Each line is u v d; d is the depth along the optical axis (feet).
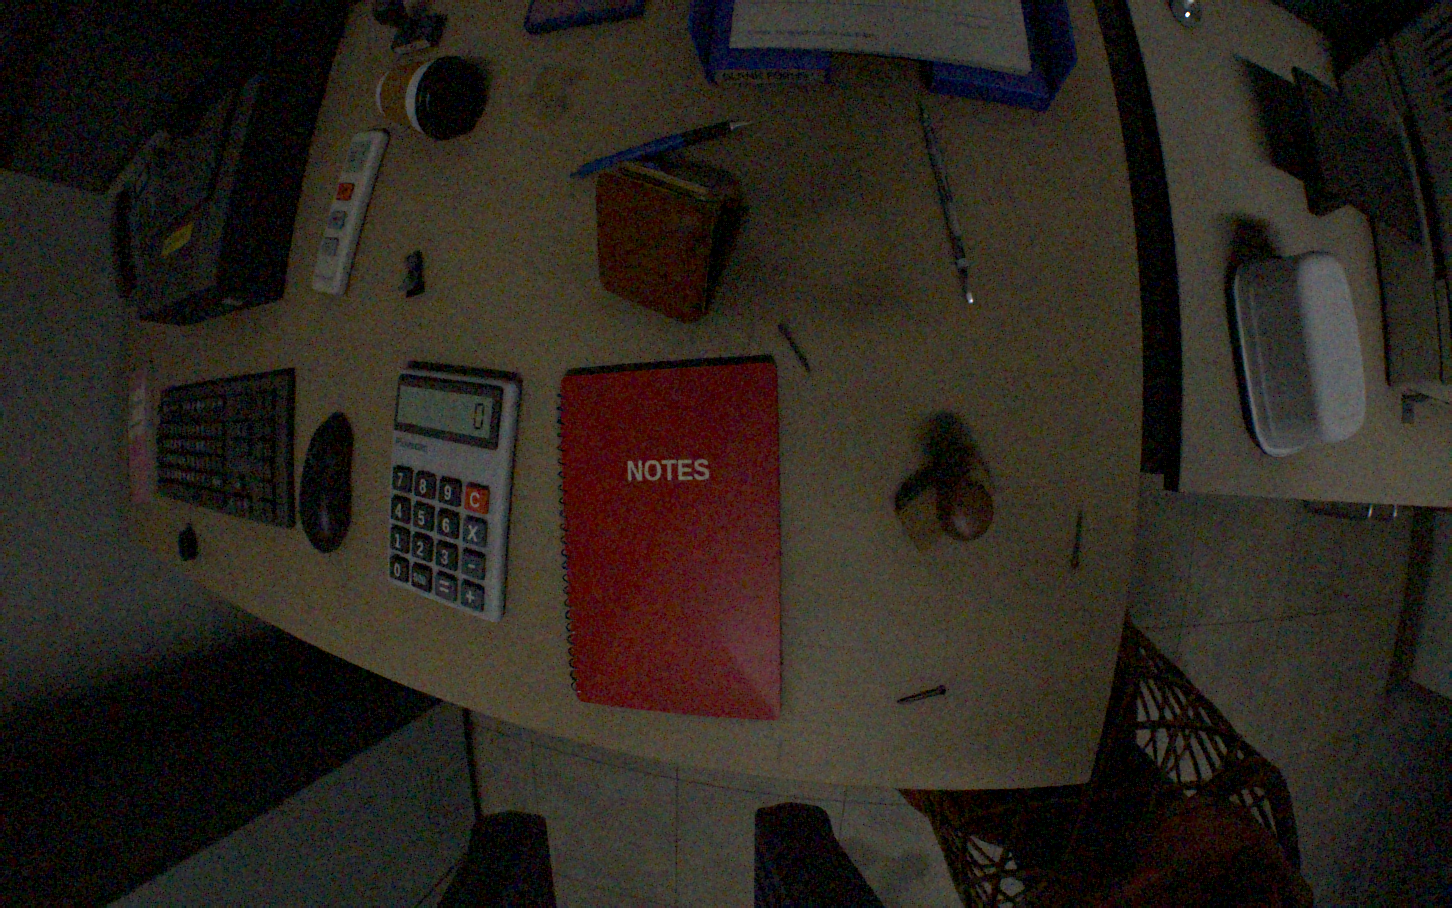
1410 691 1.965
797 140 1.083
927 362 1.048
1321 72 0.799
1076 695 0.995
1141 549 3.086
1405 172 0.560
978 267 1.021
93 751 1.361
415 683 1.313
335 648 1.383
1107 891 0.836
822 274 1.083
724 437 1.090
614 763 3.846
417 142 1.279
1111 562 0.978
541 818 0.262
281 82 1.167
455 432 1.178
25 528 1.100
